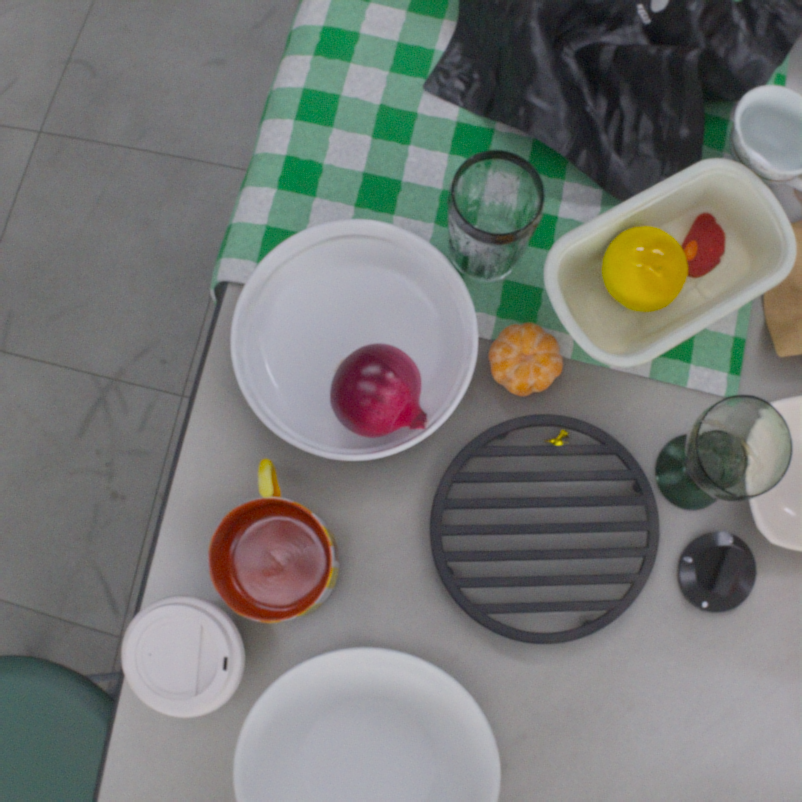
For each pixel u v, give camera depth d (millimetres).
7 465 1628
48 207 1713
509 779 823
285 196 907
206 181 1724
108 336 1671
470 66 930
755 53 945
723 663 843
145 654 716
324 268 886
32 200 1715
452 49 938
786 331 876
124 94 1755
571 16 919
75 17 1787
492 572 856
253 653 840
